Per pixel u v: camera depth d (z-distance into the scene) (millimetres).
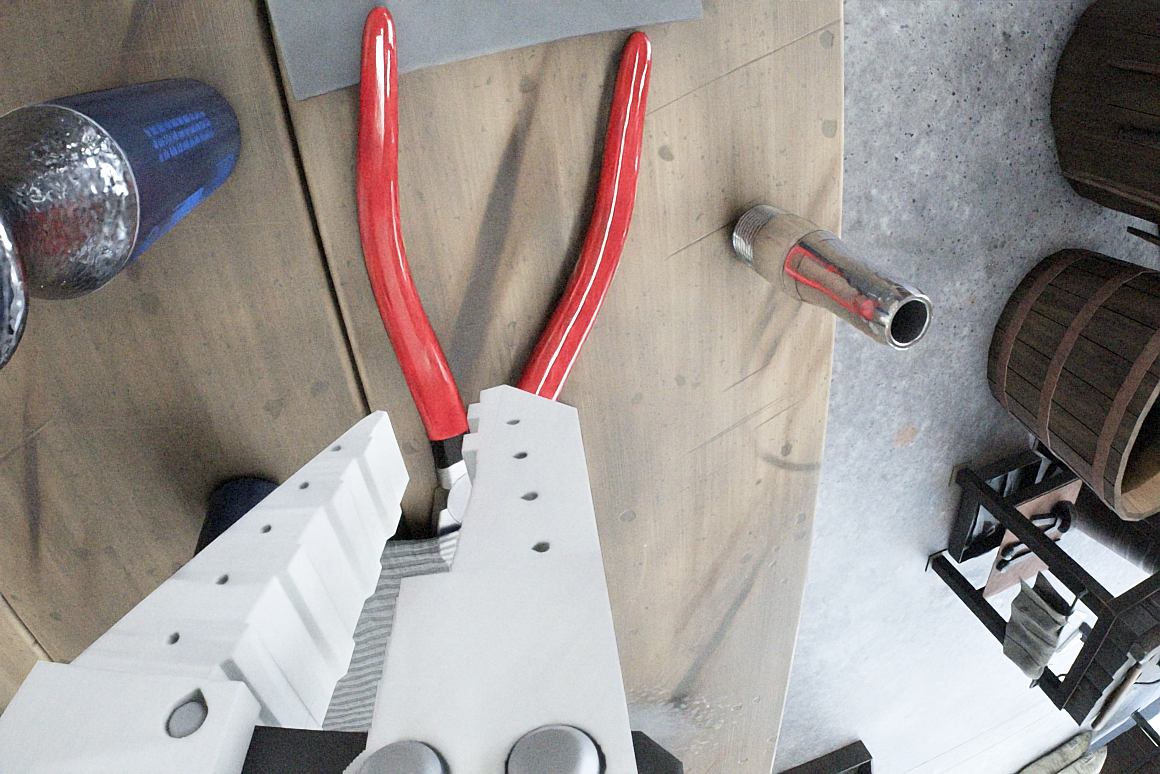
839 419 1459
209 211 166
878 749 2445
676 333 218
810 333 232
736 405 239
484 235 188
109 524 201
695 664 309
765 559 284
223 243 171
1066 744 3399
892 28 1052
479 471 86
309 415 201
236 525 83
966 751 2824
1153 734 3590
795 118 192
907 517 1703
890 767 2598
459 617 50
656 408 231
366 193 159
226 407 193
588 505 75
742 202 202
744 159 195
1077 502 1713
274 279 179
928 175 1214
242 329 183
